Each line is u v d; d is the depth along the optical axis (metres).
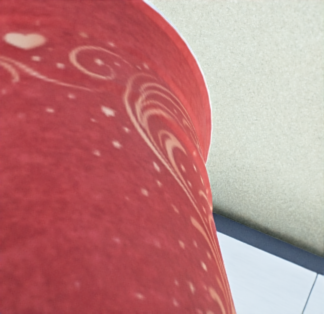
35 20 0.112
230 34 1.393
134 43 0.119
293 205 1.593
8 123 0.094
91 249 0.080
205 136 0.141
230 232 1.676
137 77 0.113
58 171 0.088
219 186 1.656
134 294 0.078
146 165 0.098
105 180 0.090
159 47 0.125
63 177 0.088
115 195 0.089
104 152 0.094
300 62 1.364
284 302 1.476
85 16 0.116
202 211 0.105
